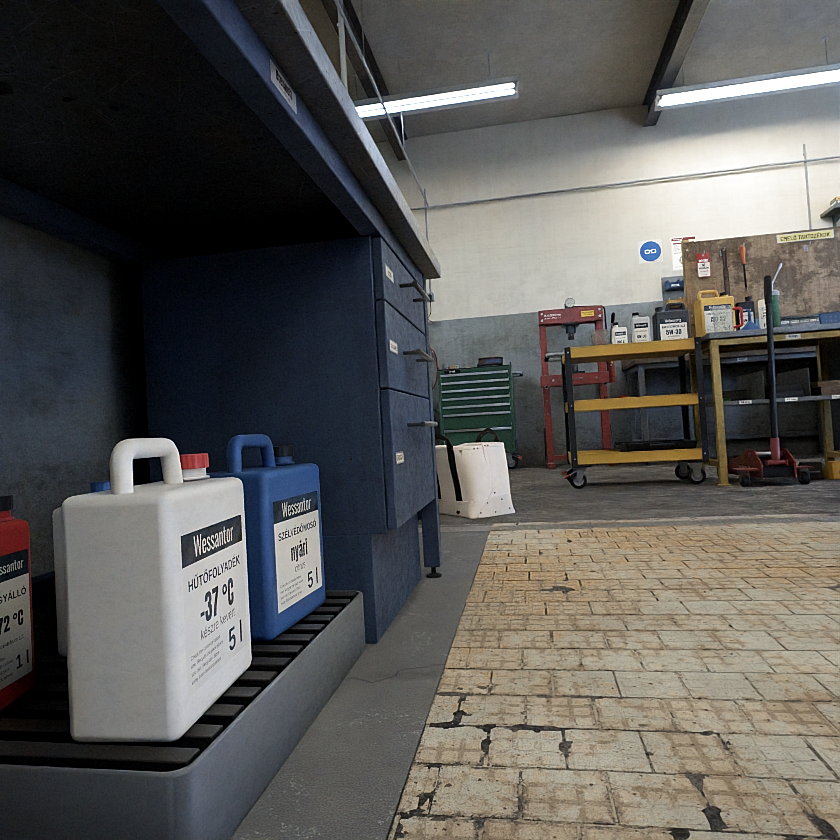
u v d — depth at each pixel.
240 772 0.642
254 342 1.218
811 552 1.697
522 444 5.918
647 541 1.985
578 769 0.708
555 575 1.606
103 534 0.605
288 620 0.924
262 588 0.878
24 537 0.745
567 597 1.405
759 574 1.500
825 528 2.021
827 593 1.317
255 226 1.226
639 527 2.237
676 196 5.702
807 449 5.465
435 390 6.080
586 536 2.120
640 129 5.770
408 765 0.734
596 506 2.844
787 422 5.498
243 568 0.772
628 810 0.627
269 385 1.211
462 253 6.055
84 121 0.796
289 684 0.781
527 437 5.910
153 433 1.255
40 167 0.918
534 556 1.853
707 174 5.656
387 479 1.170
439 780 0.700
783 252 3.721
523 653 1.077
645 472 4.439
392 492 1.168
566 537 2.130
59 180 0.966
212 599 0.681
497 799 0.659
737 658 0.999
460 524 2.539
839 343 3.533
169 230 1.220
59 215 1.053
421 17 4.378
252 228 1.236
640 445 3.567
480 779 0.697
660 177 5.730
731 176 5.618
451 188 6.086
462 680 0.973
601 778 0.686
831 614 1.186
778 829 0.586
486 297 6.005
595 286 5.820
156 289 1.259
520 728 0.808
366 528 1.170
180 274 1.250
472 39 4.660
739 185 5.604
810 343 3.706
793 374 3.531
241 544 0.770
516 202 5.968
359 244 1.183
